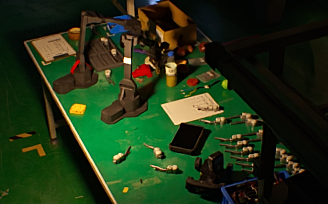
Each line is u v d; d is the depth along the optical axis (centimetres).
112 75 410.1
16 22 644.4
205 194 319.1
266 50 205.2
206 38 444.8
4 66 576.9
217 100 384.3
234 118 369.3
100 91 395.8
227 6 658.8
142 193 321.1
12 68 573.7
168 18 463.8
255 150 345.5
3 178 454.6
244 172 331.5
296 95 185.8
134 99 373.1
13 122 508.1
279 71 212.5
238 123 364.3
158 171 334.2
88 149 350.5
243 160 339.2
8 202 434.6
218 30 618.6
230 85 196.1
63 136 491.7
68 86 395.9
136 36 359.4
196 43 439.7
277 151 340.0
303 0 663.0
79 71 399.3
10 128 501.9
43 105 525.8
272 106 175.2
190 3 666.7
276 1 606.9
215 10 652.4
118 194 321.0
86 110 380.0
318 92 529.1
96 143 354.5
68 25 635.8
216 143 351.4
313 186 235.6
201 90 393.4
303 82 541.7
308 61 568.4
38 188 445.1
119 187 325.2
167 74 393.2
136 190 323.0
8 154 476.1
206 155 343.4
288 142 172.6
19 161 469.2
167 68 390.2
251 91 181.8
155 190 322.6
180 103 382.6
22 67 574.6
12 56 590.7
